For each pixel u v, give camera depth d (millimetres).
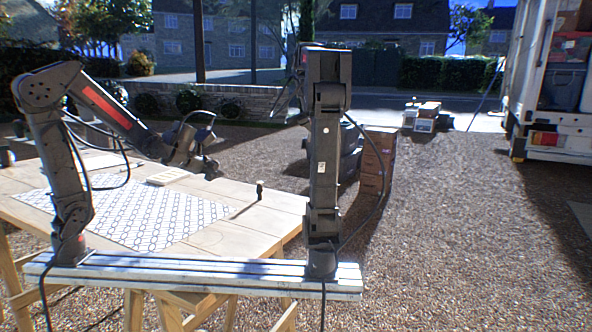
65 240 674
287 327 1293
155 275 689
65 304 1727
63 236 678
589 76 3726
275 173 4113
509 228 2779
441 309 1781
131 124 749
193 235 935
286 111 8176
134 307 895
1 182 1307
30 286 1862
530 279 2076
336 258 659
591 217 3023
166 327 818
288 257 2236
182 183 1361
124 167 1556
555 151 3771
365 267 2157
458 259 2276
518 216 3033
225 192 1275
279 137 6386
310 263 690
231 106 7668
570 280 2078
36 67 7732
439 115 8317
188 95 7720
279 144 5763
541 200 3461
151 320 1644
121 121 732
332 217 679
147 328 1587
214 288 690
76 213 688
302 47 795
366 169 3416
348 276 699
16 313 1346
